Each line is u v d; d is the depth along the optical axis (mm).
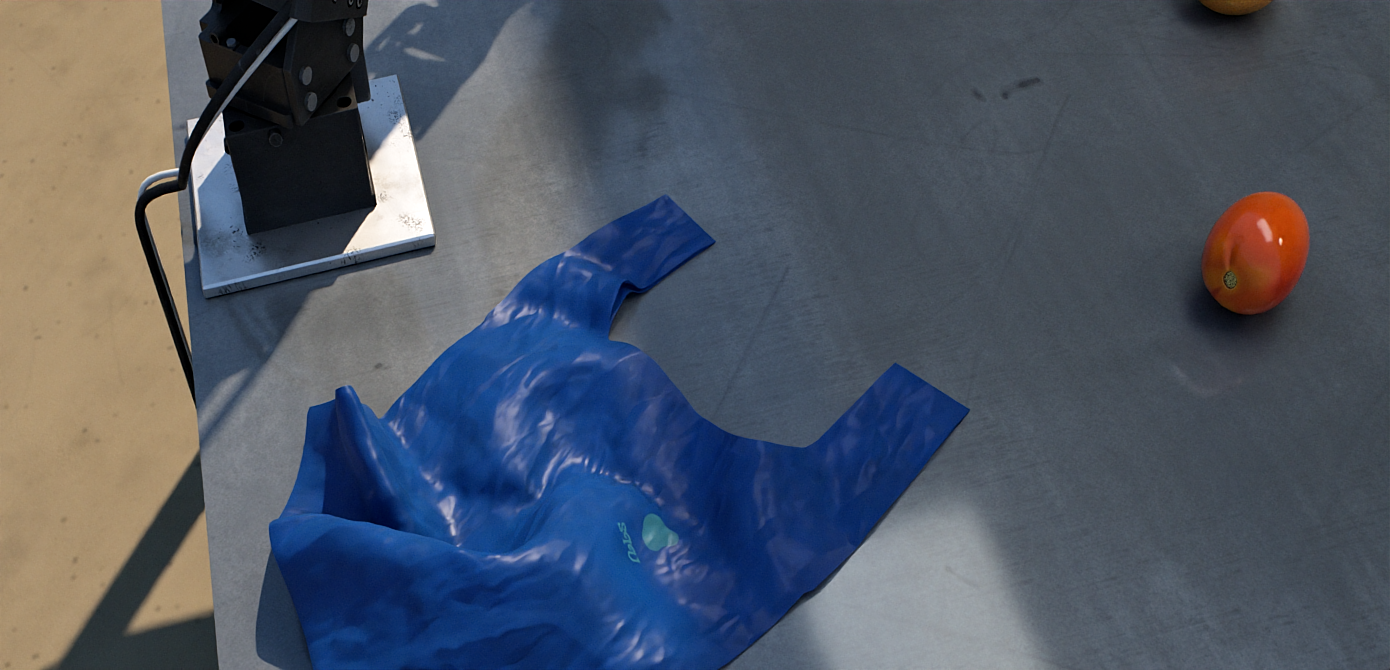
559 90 967
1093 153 902
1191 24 965
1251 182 879
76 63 2519
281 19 789
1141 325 820
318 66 830
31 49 2549
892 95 944
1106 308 829
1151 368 802
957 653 710
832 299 846
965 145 913
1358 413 776
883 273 855
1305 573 723
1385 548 728
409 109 965
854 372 814
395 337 850
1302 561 727
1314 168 882
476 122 954
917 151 912
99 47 2541
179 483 1982
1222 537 738
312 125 847
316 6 791
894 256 862
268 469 801
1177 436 775
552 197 909
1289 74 932
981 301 838
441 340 847
